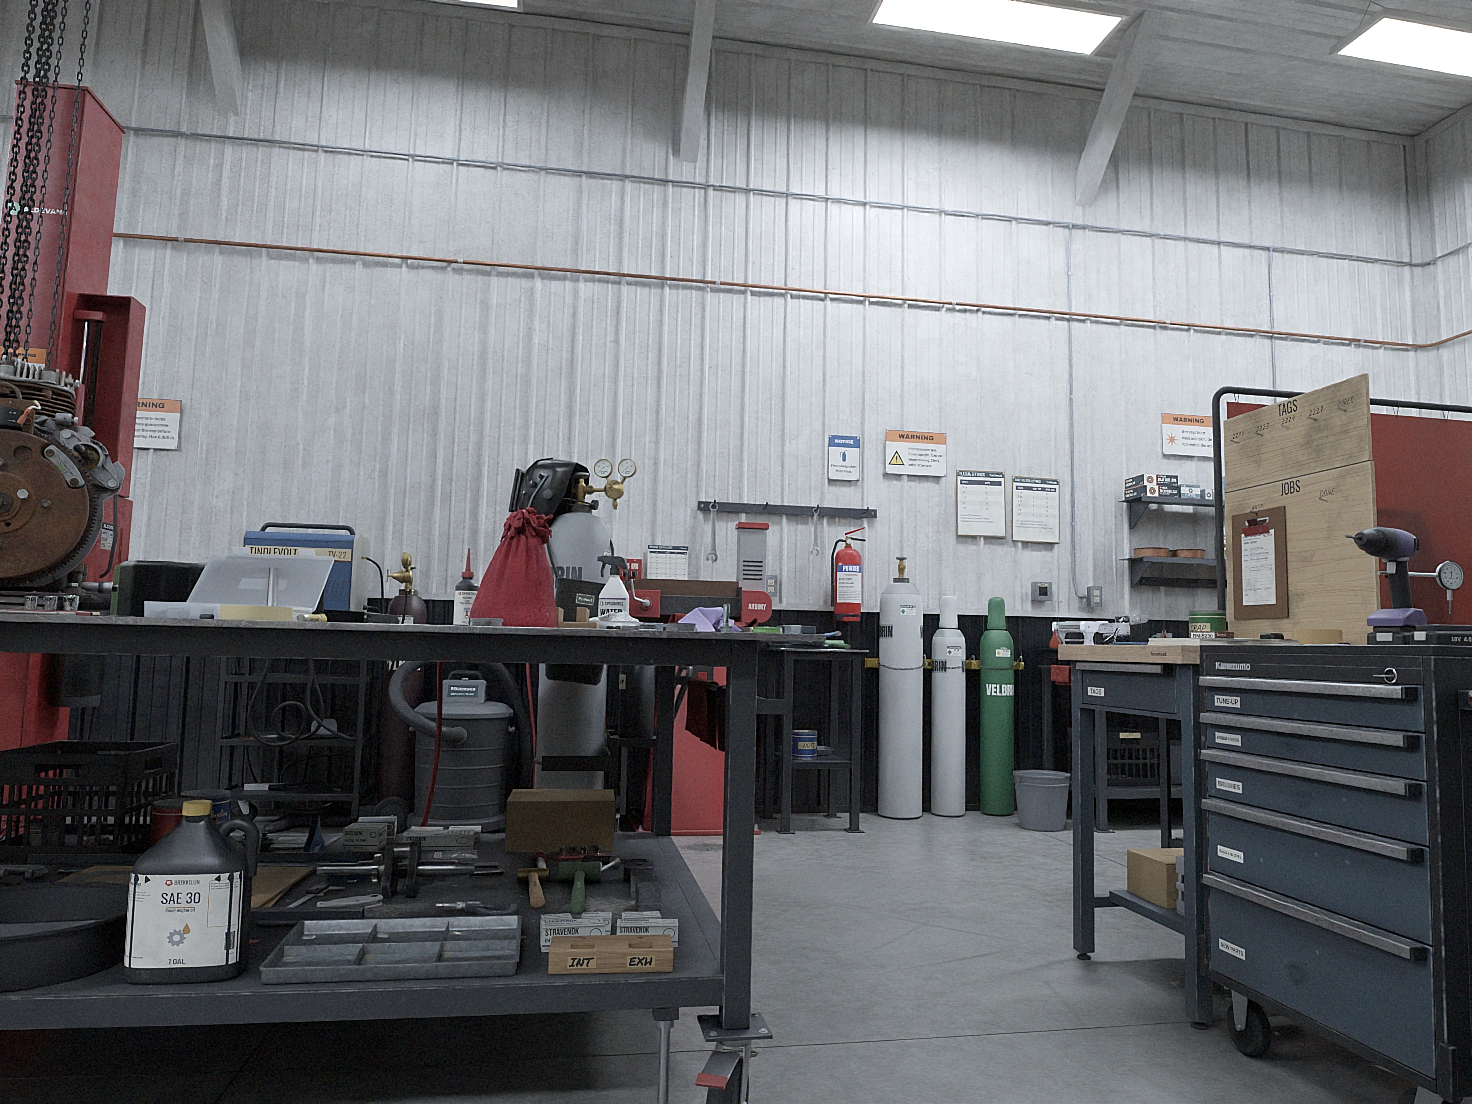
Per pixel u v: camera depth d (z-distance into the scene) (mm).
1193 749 2343
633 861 2610
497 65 5337
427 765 4241
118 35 4987
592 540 3327
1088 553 5700
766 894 3494
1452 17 5195
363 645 1686
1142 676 2560
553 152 5348
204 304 4943
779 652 5146
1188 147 6093
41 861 2415
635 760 5117
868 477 5500
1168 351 5923
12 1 4907
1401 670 1725
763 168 5558
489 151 5284
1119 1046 2184
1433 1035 1624
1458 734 1658
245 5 5120
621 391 5278
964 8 4638
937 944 2934
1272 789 2030
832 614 5387
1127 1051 2157
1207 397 5946
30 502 1680
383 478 5023
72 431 1773
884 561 5470
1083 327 5836
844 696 5356
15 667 3166
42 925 1776
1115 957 2832
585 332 5286
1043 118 5923
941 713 5251
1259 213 6142
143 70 4990
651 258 5389
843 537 5440
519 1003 1677
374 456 5025
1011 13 4665
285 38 5128
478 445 5126
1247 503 2968
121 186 4922
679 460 5313
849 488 5473
